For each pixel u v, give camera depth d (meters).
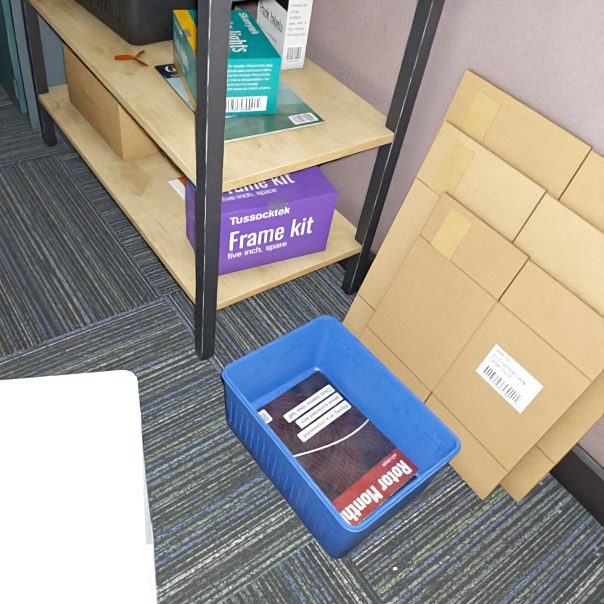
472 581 0.951
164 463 1.018
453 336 1.038
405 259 1.090
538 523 1.038
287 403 1.115
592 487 1.038
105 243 1.374
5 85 1.631
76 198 1.470
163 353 1.179
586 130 0.833
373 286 1.183
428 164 1.032
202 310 1.061
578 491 1.069
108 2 1.137
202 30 0.712
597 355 0.859
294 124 1.019
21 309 1.205
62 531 0.511
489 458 1.023
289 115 1.038
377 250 1.317
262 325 1.267
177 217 1.228
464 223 0.988
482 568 0.968
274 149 0.965
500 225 0.950
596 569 0.990
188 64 0.988
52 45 1.503
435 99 1.036
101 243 1.372
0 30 1.465
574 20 0.786
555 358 0.907
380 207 1.188
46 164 1.548
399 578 0.939
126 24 1.118
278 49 1.153
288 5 1.076
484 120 0.946
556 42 0.820
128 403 0.608
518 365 0.955
